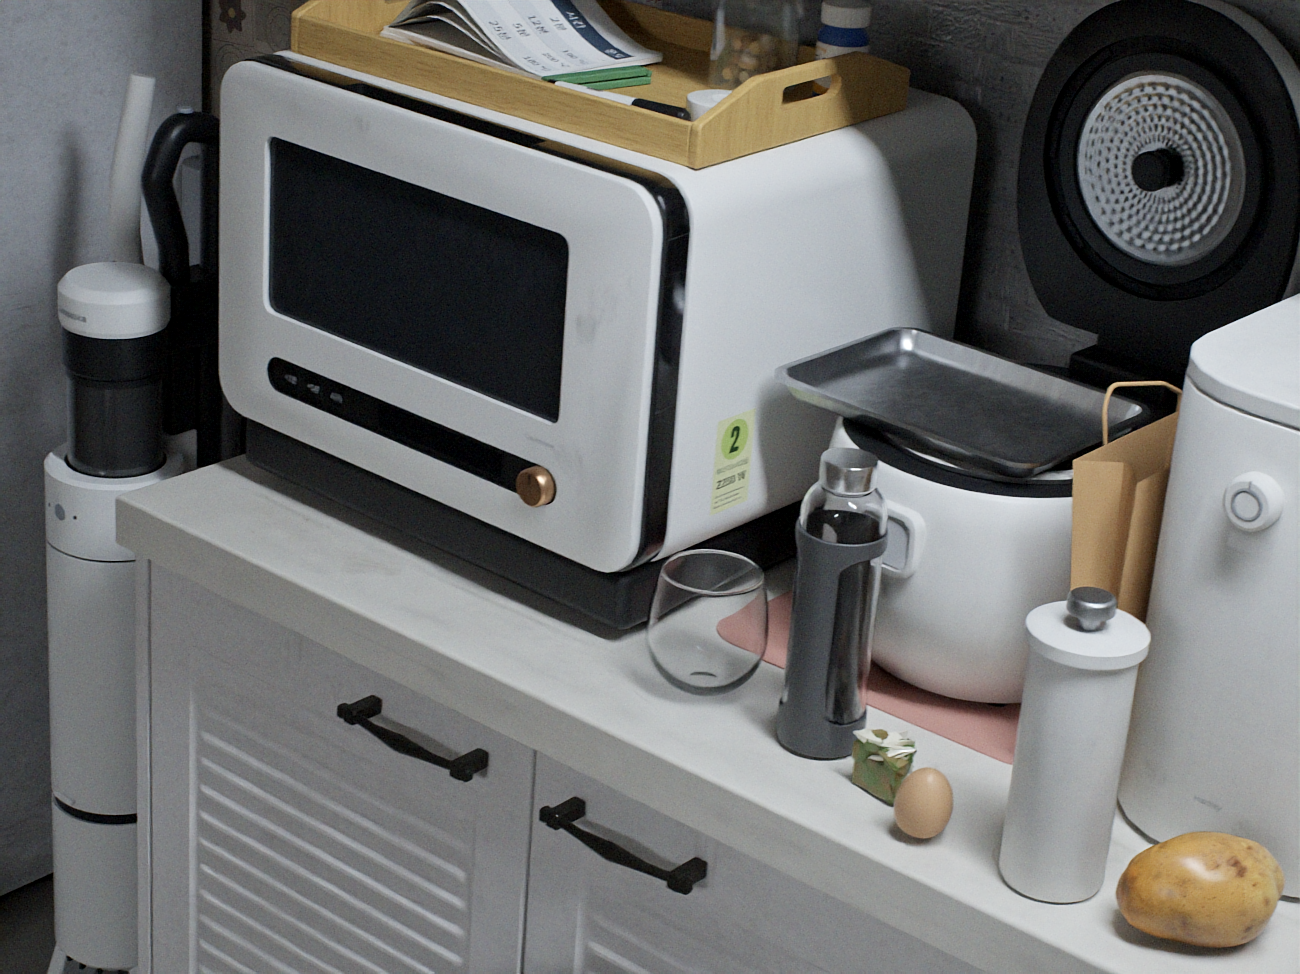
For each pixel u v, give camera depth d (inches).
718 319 82.85
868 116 87.85
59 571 102.18
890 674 85.33
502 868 86.94
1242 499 70.44
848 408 82.92
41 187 114.91
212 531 92.14
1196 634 73.42
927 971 75.68
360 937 93.11
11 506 119.22
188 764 97.23
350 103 86.71
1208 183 84.66
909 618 81.03
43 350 117.84
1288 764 72.53
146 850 100.53
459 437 87.56
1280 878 71.47
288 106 88.80
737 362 84.38
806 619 78.11
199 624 94.51
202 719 96.08
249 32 118.74
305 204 91.82
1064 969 71.30
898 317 90.95
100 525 100.60
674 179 80.50
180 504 94.09
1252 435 70.52
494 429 86.14
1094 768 71.31
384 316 96.02
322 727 91.56
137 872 107.00
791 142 84.93
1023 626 80.21
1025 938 71.92
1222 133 83.85
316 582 88.91
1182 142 84.90
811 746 79.51
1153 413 86.40
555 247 100.82
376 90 87.67
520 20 90.45
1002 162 93.85
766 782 78.32
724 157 81.98
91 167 116.73
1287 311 76.80
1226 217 84.52
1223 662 73.00
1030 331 94.94
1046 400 86.03
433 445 88.53
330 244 93.15
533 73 87.91
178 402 102.94
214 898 98.58
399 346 88.97
